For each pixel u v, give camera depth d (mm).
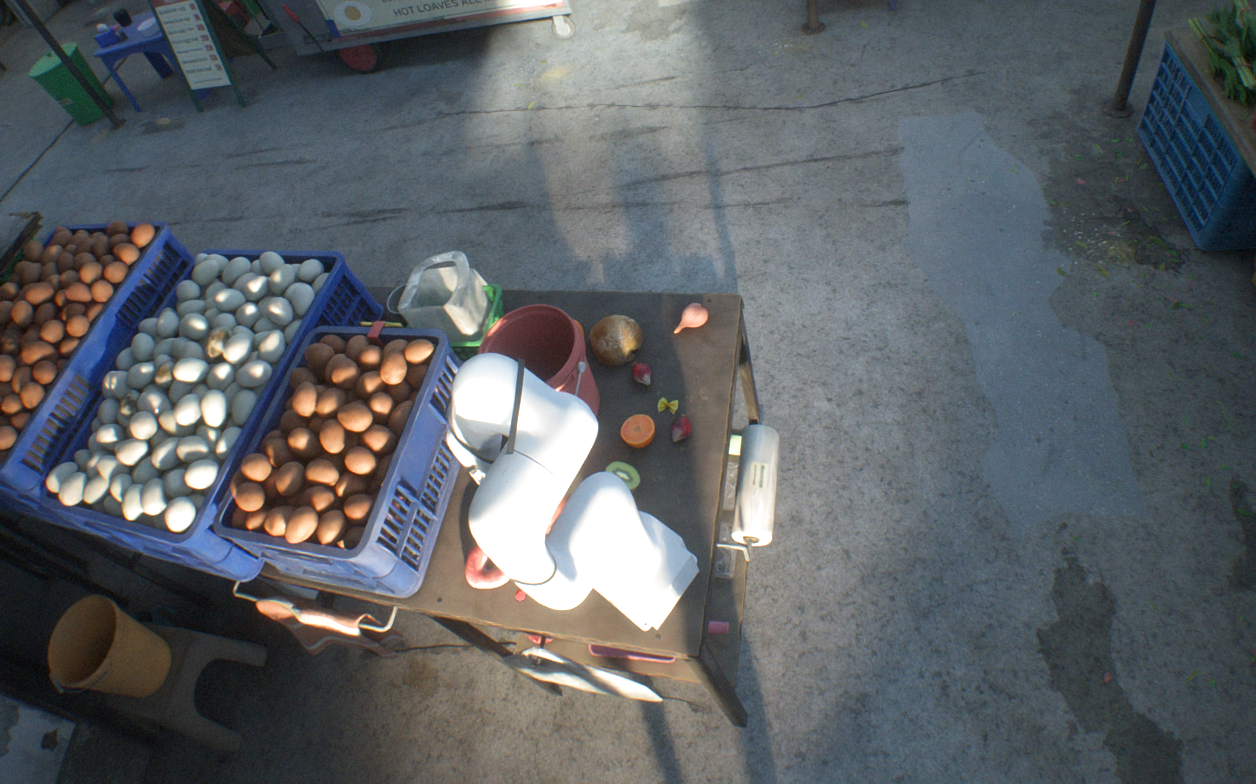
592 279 2557
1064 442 1818
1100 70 2719
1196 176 2092
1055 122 2585
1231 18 1993
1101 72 2710
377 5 3559
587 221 2762
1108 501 1692
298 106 3852
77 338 1312
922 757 1436
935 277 2253
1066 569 1617
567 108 3288
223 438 1174
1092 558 1617
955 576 1670
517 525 683
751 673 1630
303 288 1356
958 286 2211
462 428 793
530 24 3885
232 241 3172
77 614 1550
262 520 1061
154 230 1476
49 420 1232
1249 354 1841
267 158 3570
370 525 1019
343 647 1859
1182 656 1427
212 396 1187
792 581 1750
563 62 3557
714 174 2785
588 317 1436
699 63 3303
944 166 2555
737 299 1387
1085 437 1813
